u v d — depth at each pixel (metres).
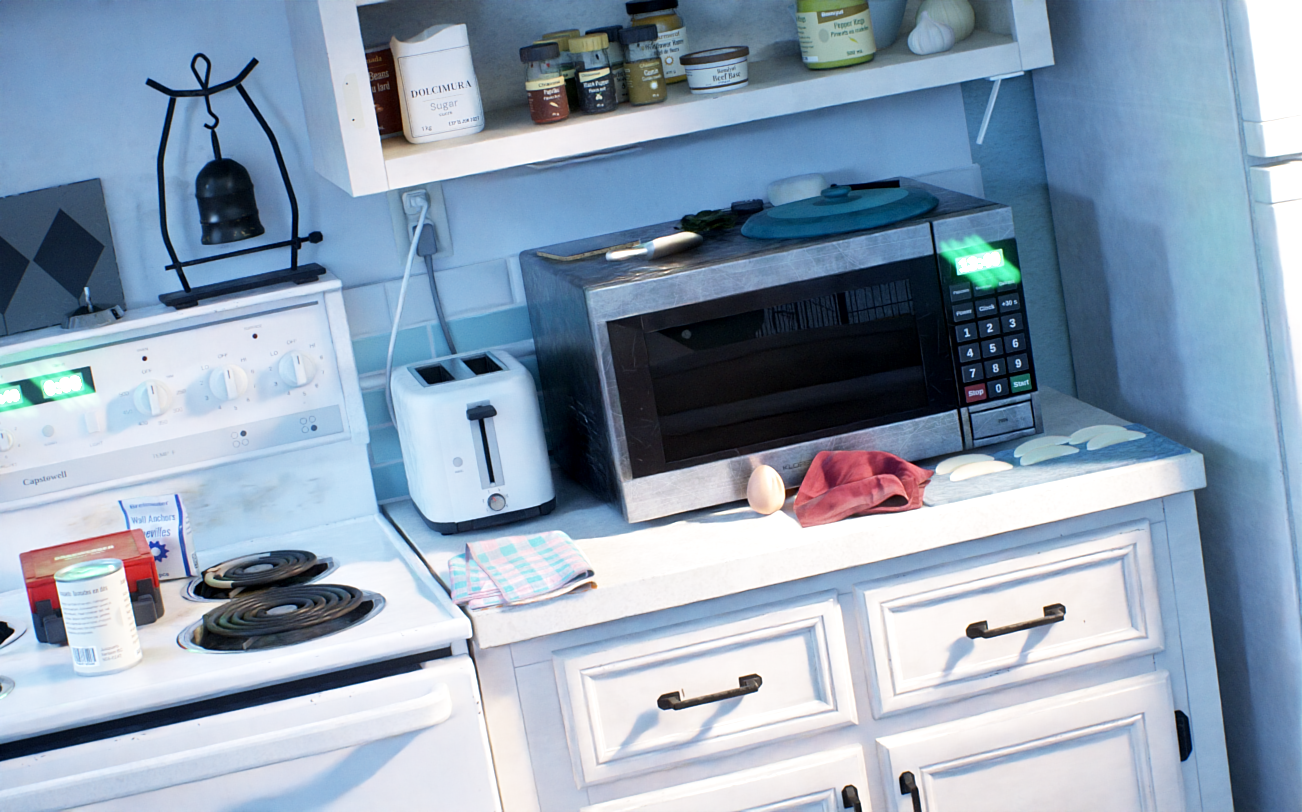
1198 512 3.842
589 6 3.962
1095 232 3.988
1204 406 3.752
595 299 3.578
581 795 3.509
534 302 3.907
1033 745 3.613
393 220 3.948
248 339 3.865
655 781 3.528
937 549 3.564
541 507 3.770
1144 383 3.931
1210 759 3.693
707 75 3.737
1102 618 3.615
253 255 3.917
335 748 3.312
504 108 3.951
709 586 3.459
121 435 3.837
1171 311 3.792
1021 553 3.572
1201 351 3.725
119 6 3.825
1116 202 3.894
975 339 3.704
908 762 3.577
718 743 3.517
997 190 4.141
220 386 3.839
